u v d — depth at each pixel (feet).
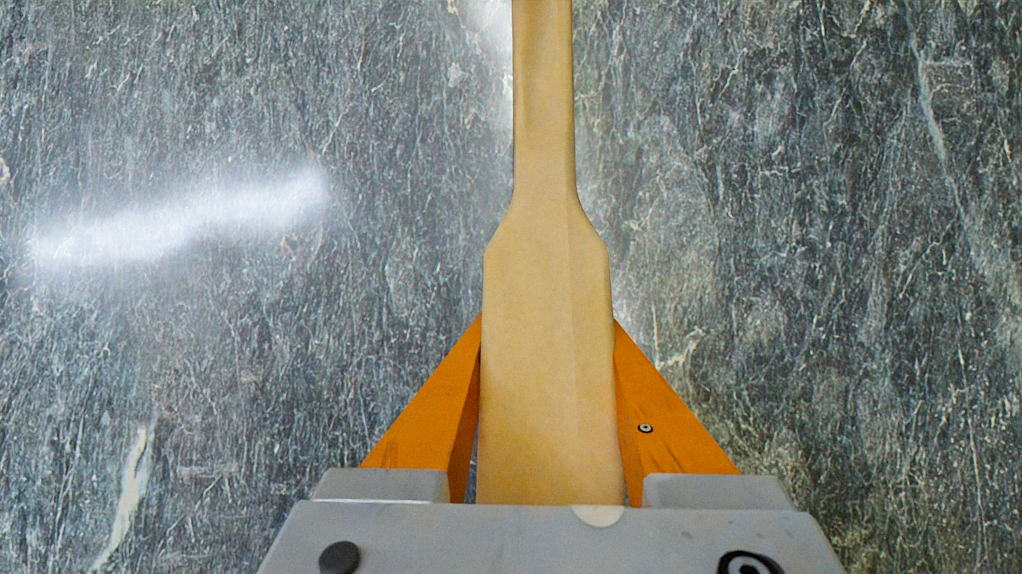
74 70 0.857
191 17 0.854
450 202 0.808
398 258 0.805
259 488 0.788
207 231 0.824
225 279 0.816
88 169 0.843
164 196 0.832
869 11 0.798
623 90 0.808
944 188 0.772
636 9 0.817
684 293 0.779
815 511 0.745
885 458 0.746
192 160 0.835
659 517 0.293
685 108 0.801
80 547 0.795
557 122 0.663
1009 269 0.758
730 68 0.802
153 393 0.808
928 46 0.790
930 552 0.733
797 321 0.767
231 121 0.837
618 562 0.268
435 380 0.512
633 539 0.281
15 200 0.845
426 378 0.788
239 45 0.846
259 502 0.786
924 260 0.765
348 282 0.806
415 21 0.834
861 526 0.741
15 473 0.809
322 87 0.833
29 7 0.871
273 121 0.833
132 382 0.811
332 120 0.828
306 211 0.818
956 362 0.752
